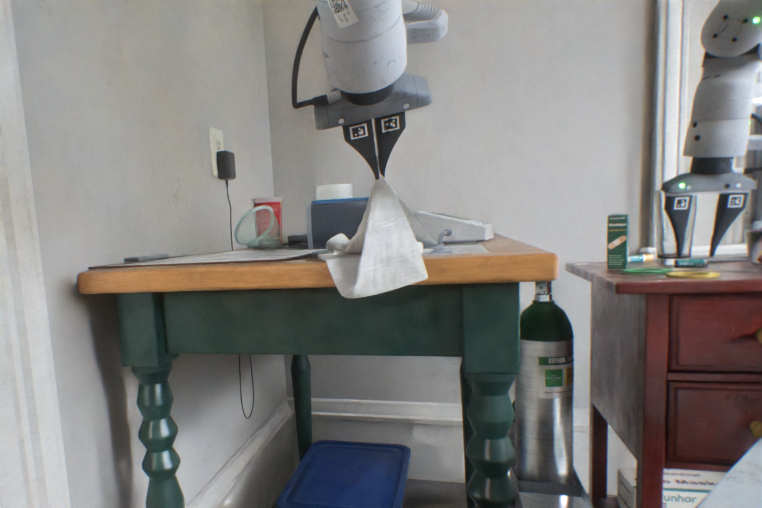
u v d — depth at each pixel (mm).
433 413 1622
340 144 1607
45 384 690
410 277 594
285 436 1690
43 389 686
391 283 594
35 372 676
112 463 870
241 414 1397
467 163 1512
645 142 1380
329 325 695
